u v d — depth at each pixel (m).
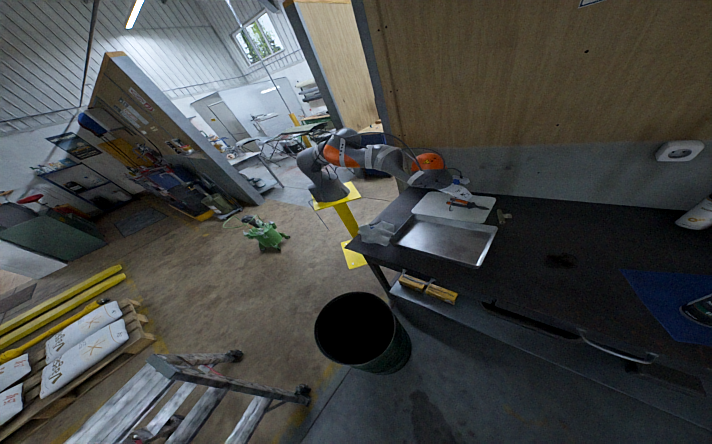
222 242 2.881
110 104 3.290
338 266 1.996
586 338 0.592
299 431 1.087
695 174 0.670
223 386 0.903
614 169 0.763
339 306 1.159
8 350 1.953
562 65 0.628
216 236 3.065
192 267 2.550
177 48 5.879
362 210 2.725
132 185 5.982
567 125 0.732
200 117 6.693
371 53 0.859
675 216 0.743
